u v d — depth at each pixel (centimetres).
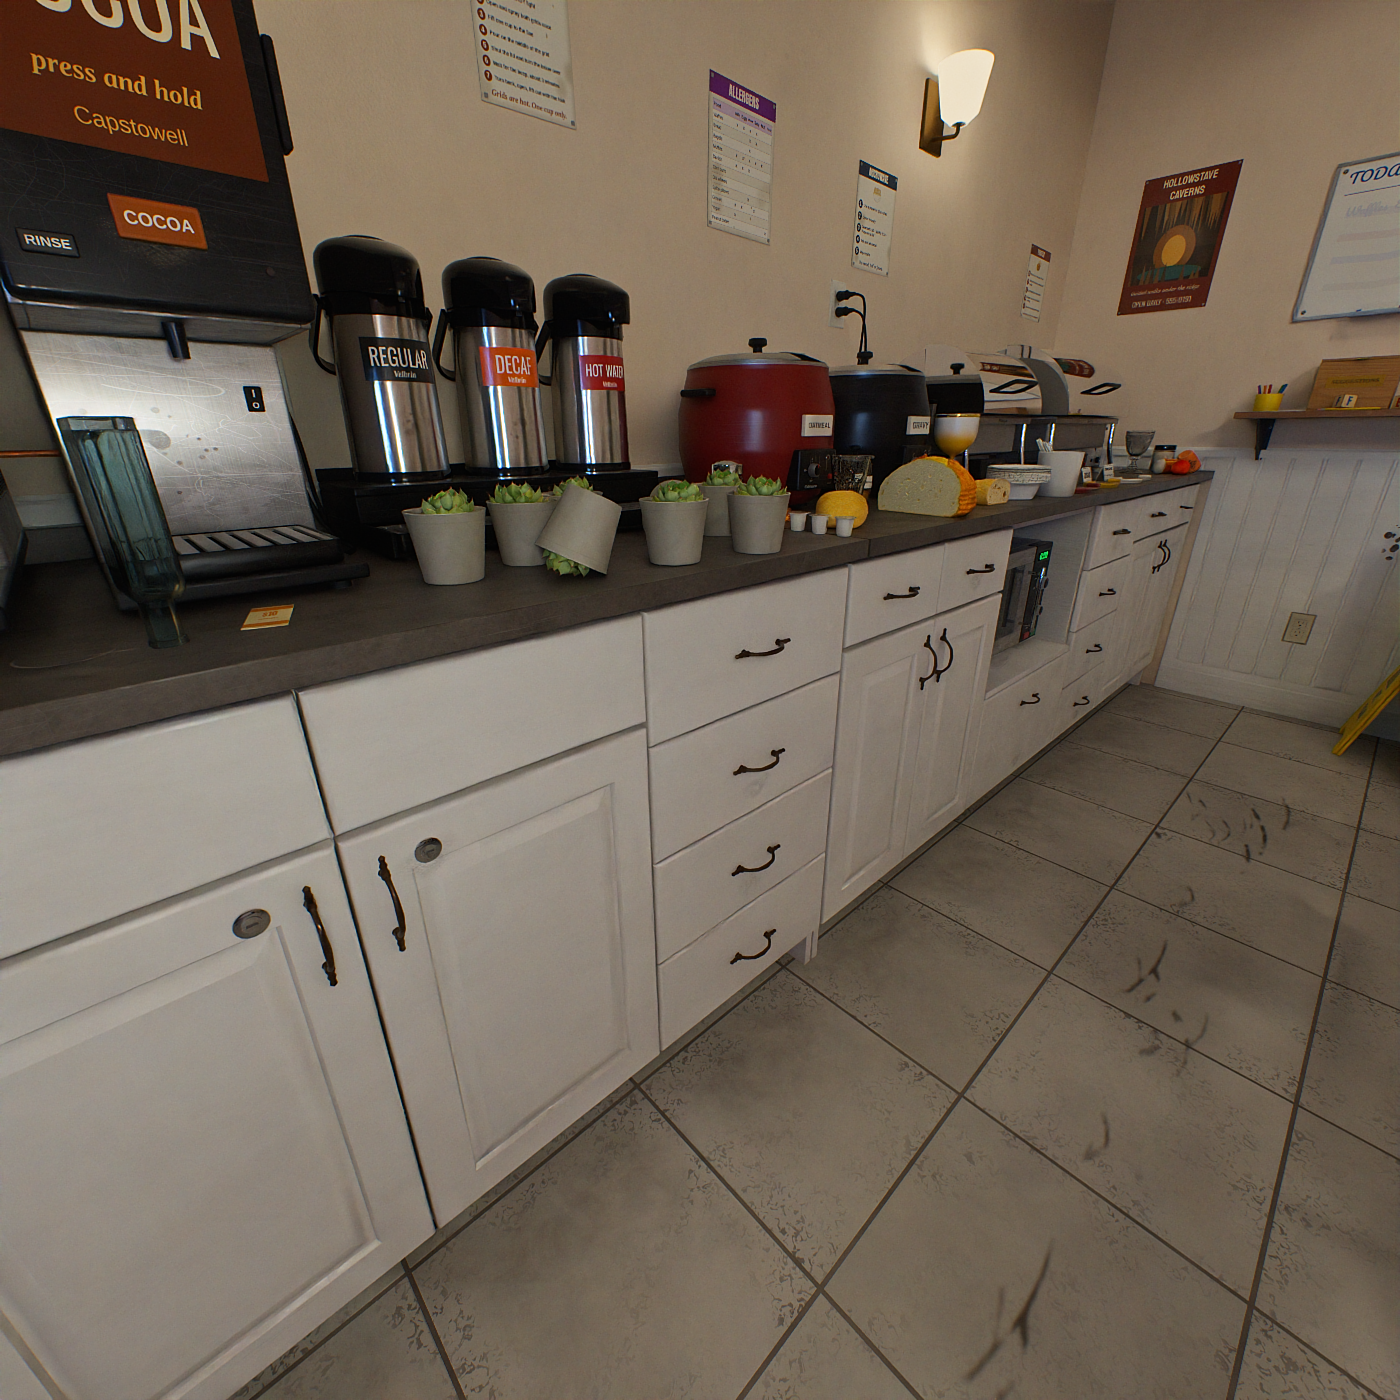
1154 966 138.7
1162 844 179.2
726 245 152.4
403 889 67.2
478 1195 87.3
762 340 135.6
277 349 100.3
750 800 105.4
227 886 56.0
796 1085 114.1
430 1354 81.1
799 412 128.2
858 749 126.1
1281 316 230.7
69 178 49.9
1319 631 244.9
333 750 58.6
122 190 52.0
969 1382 78.4
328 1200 71.4
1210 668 272.6
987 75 177.3
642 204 135.2
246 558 65.1
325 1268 73.7
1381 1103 110.3
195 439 73.9
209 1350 66.5
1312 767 219.0
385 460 94.8
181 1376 65.3
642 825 89.4
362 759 60.6
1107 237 260.4
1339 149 211.1
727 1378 78.9
